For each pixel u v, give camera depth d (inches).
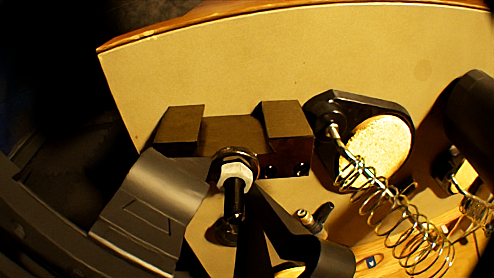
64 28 35.96
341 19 5.50
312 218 8.84
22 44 36.84
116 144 37.20
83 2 33.85
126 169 29.97
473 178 8.08
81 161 34.52
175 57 6.14
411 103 6.62
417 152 7.67
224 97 6.71
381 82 6.32
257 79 6.43
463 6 4.70
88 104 44.01
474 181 8.93
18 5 32.44
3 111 45.08
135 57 6.12
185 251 18.77
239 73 6.35
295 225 3.83
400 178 8.35
